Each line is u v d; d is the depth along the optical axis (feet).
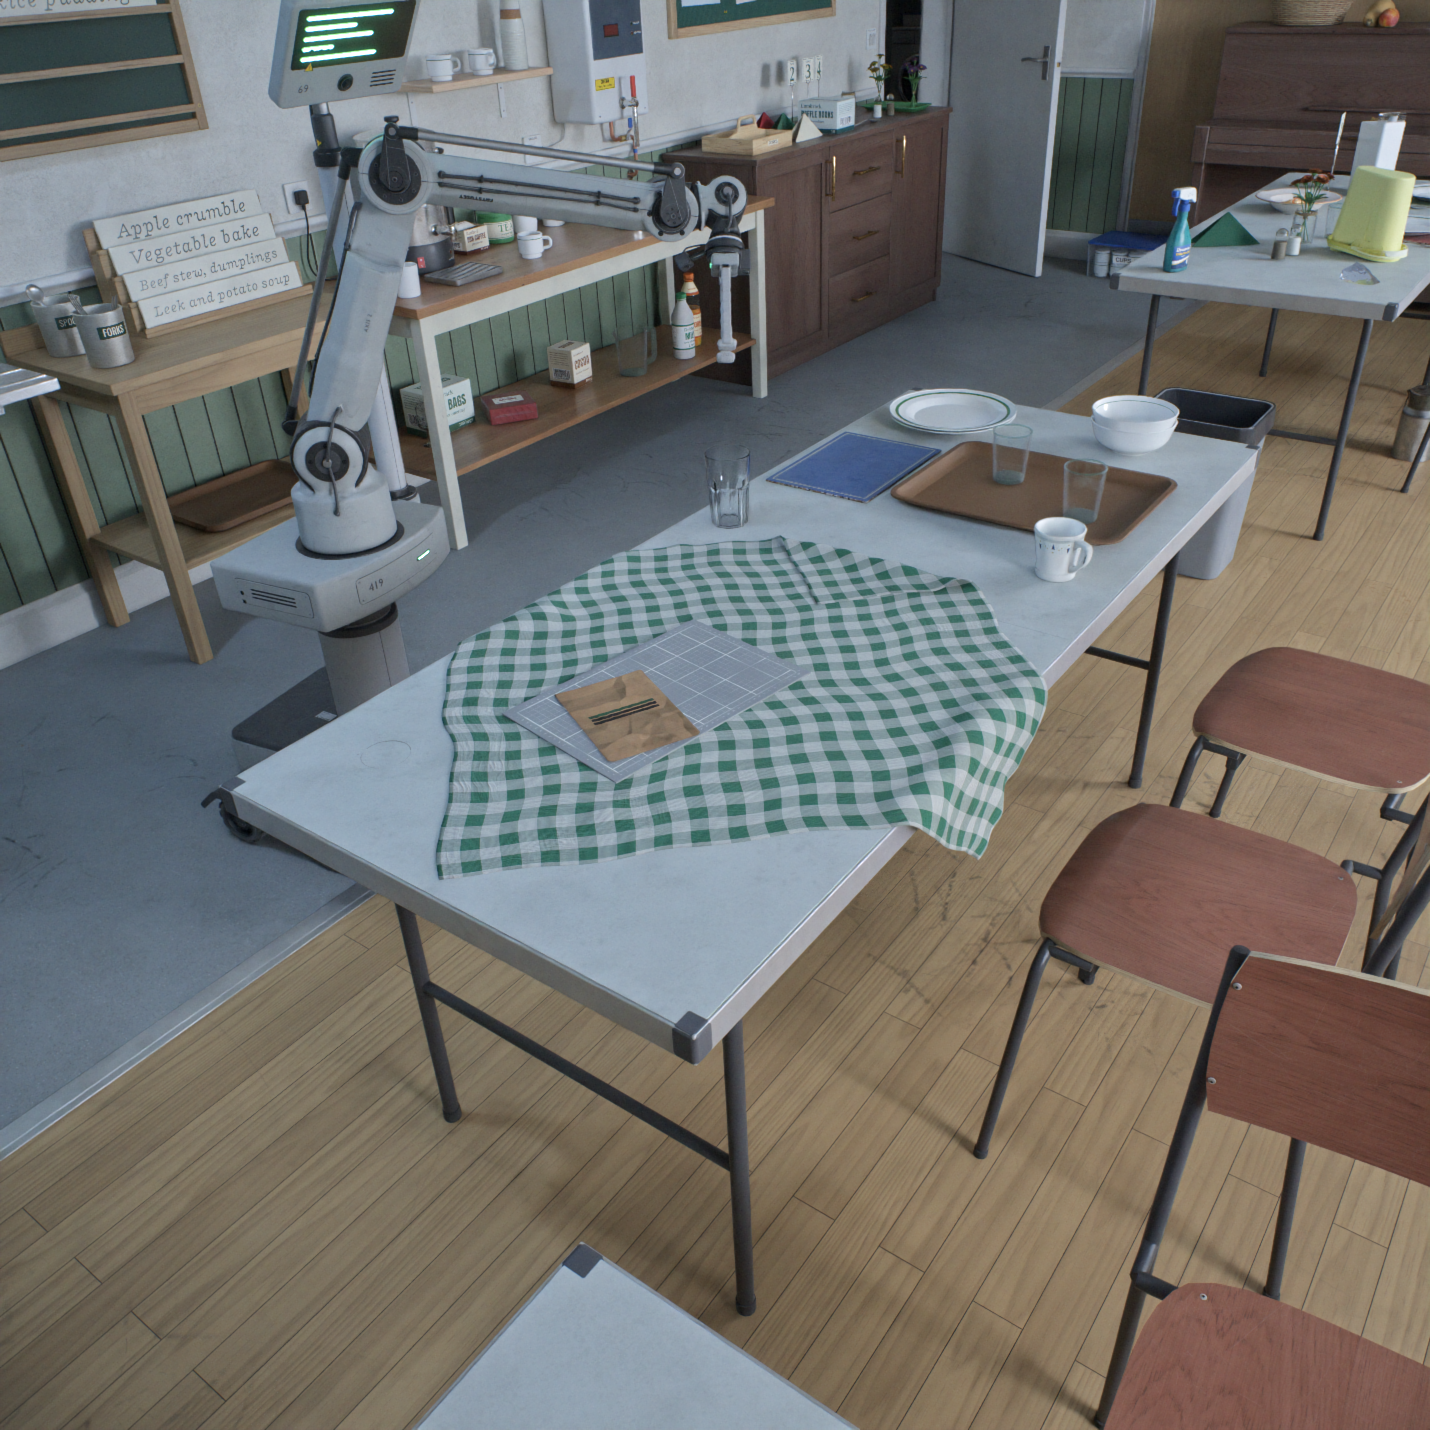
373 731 5.489
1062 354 17.731
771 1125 6.578
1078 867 6.020
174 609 12.024
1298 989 3.734
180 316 10.957
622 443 15.398
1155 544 6.765
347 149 6.902
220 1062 7.108
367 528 7.567
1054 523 6.486
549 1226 6.119
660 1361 3.024
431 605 11.871
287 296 11.678
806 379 17.246
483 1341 5.632
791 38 17.800
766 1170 6.342
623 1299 3.165
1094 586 6.377
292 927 8.060
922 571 6.521
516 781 5.115
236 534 11.190
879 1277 5.818
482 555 12.782
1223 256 12.173
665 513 13.504
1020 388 16.547
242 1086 6.951
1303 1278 5.727
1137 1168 6.262
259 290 11.508
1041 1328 5.576
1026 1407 5.285
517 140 14.278
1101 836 6.210
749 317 16.584
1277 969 3.740
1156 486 7.363
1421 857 4.344
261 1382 5.514
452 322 12.015
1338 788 8.856
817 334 17.755
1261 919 5.636
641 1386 2.974
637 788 5.038
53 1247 6.134
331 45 6.664
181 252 11.075
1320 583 11.506
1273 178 19.039
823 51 18.504
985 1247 5.926
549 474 14.617
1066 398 16.105
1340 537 12.312
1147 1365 3.931
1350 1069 3.744
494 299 12.363
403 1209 6.235
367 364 7.156
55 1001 7.578
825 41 18.473
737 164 15.599
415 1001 7.453
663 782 5.066
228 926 8.094
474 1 13.255
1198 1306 4.090
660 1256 5.956
